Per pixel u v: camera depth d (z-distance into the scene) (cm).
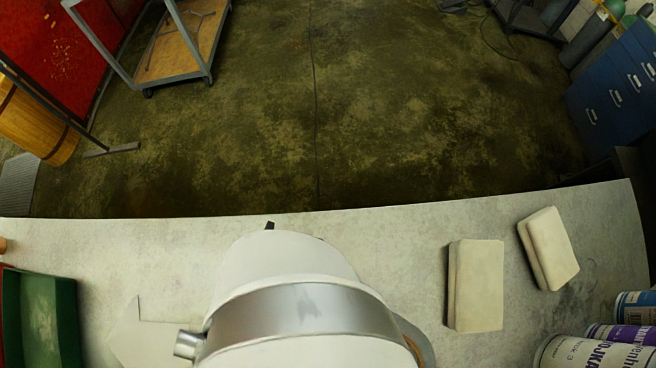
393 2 174.7
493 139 132.6
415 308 23.8
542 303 23.4
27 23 49.7
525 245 25.2
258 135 129.2
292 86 140.5
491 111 139.6
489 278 22.0
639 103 79.7
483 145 130.9
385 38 157.3
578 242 25.9
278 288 7.0
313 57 148.9
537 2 187.4
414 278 24.9
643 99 76.2
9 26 40.9
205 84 133.7
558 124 140.1
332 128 131.3
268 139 128.5
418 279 24.8
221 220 26.5
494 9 168.4
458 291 22.0
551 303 23.3
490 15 179.7
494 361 21.3
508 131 135.1
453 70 149.7
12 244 22.8
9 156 123.1
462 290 21.7
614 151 63.7
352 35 157.3
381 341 5.9
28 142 89.7
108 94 141.1
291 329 5.6
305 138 129.0
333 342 5.4
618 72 90.6
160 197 116.5
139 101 137.8
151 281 23.7
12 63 47.8
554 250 22.9
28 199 110.6
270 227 14.5
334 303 6.7
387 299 24.1
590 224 26.8
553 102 147.1
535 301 23.5
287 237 11.6
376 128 132.0
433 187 121.6
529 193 28.3
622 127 96.0
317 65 146.5
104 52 91.3
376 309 7.3
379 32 159.4
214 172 121.8
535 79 153.8
